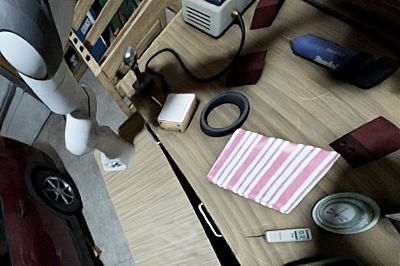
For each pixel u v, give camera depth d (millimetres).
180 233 610
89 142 488
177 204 618
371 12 241
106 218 1802
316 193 302
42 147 2772
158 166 667
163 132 519
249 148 367
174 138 497
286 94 327
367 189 259
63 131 2361
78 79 2123
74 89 347
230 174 393
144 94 551
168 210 641
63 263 1296
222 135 405
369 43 250
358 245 265
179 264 611
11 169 1366
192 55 454
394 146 216
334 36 277
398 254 236
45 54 180
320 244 298
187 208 594
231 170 393
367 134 233
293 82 319
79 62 1949
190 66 459
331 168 288
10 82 1961
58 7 165
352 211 266
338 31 273
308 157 299
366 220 252
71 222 1664
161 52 518
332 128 285
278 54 332
